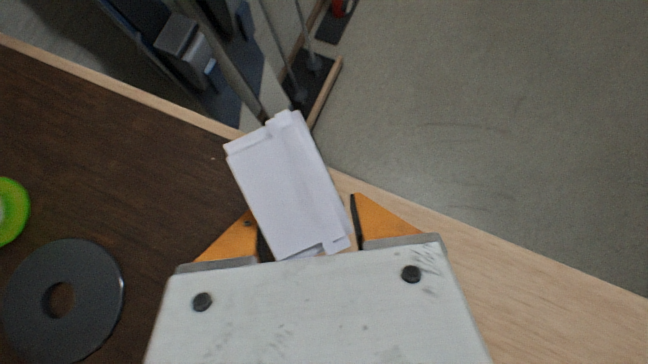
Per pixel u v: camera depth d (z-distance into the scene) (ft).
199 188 0.988
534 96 3.957
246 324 0.328
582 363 0.854
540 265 0.909
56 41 1.589
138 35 1.608
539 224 3.649
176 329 0.329
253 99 3.628
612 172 3.727
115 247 0.964
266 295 0.349
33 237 0.982
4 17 1.373
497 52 4.098
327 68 4.084
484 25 4.183
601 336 0.865
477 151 3.852
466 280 0.910
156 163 1.011
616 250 3.555
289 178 0.452
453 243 0.932
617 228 3.601
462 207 3.727
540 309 0.886
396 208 0.960
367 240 0.461
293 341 0.312
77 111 1.061
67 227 0.983
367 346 0.304
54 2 1.518
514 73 4.030
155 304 0.925
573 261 3.553
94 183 1.008
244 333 0.321
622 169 3.729
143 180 1.002
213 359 0.306
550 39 4.100
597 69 3.989
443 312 0.323
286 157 0.446
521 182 3.753
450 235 0.937
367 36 4.231
